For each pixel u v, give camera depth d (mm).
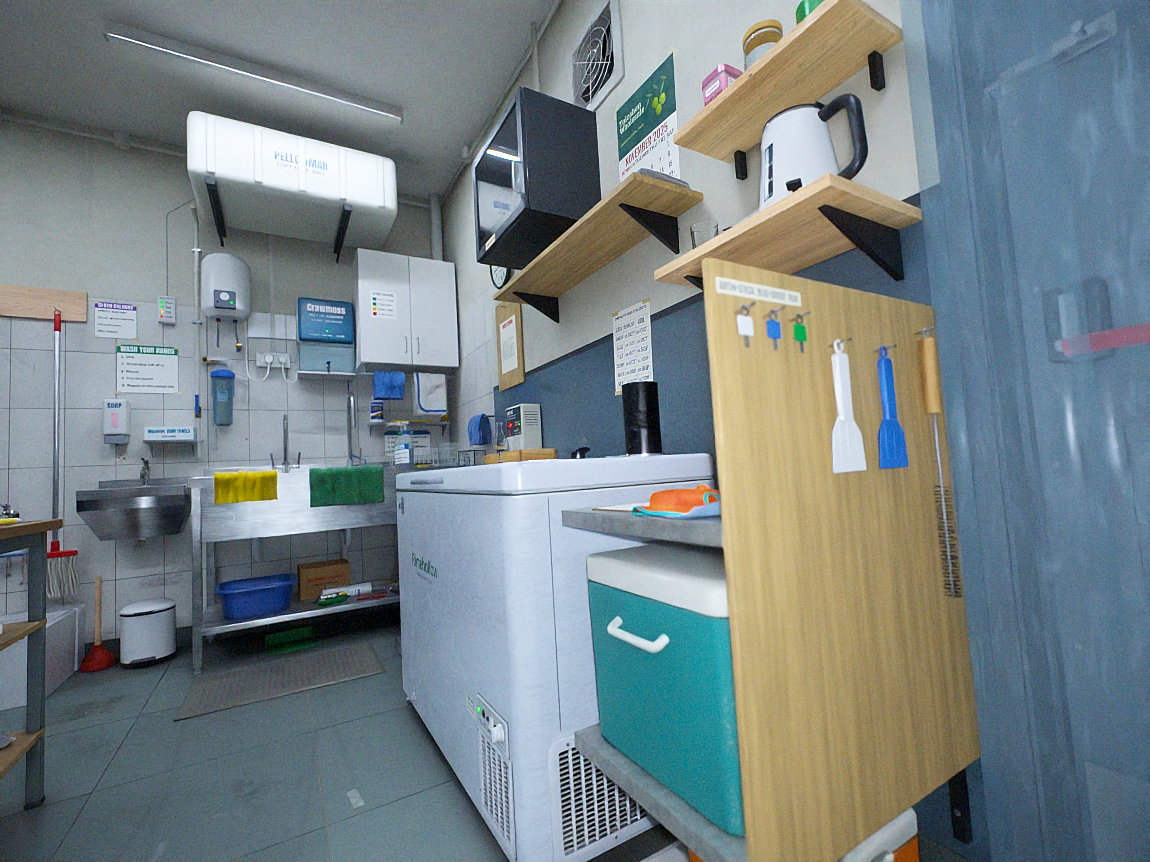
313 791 1393
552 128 1812
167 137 2889
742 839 670
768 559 658
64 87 2496
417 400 3192
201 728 1800
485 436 2904
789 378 711
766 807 618
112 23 2159
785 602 667
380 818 1266
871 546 774
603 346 1900
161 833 1257
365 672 2225
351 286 3355
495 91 2685
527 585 998
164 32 2229
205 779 1481
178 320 2886
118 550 2673
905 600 808
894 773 754
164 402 2823
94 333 2699
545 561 1020
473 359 3149
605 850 1032
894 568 800
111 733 1801
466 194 3211
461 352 3351
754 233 972
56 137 2691
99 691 2195
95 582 2521
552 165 1799
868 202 877
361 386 3346
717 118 1176
